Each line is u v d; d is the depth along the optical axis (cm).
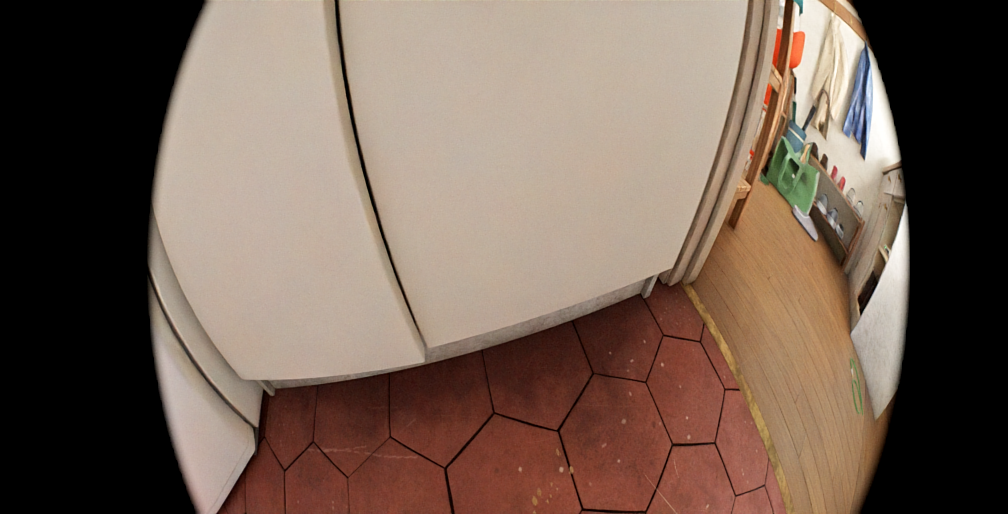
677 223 28.6
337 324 17.5
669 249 31.5
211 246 6.7
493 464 25.5
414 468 23.9
